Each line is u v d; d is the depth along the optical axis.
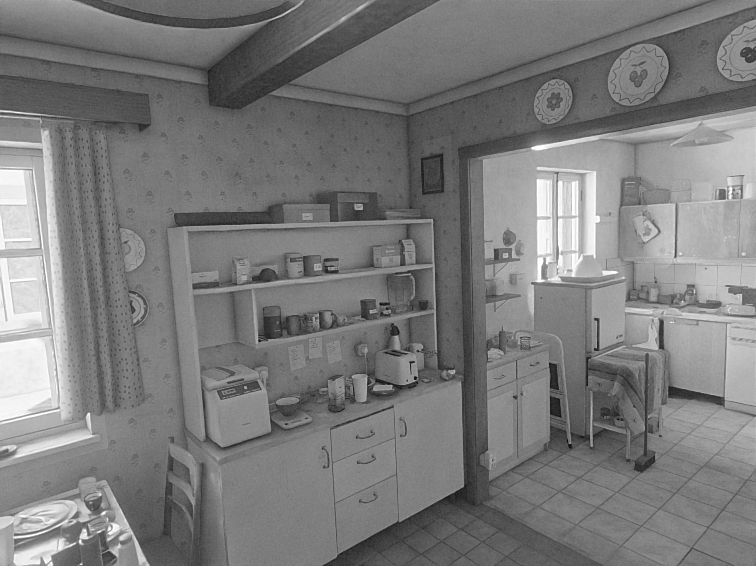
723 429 4.052
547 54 2.372
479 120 2.782
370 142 3.052
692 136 2.680
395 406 2.708
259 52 1.934
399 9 1.438
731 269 4.812
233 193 2.509
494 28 2.028
